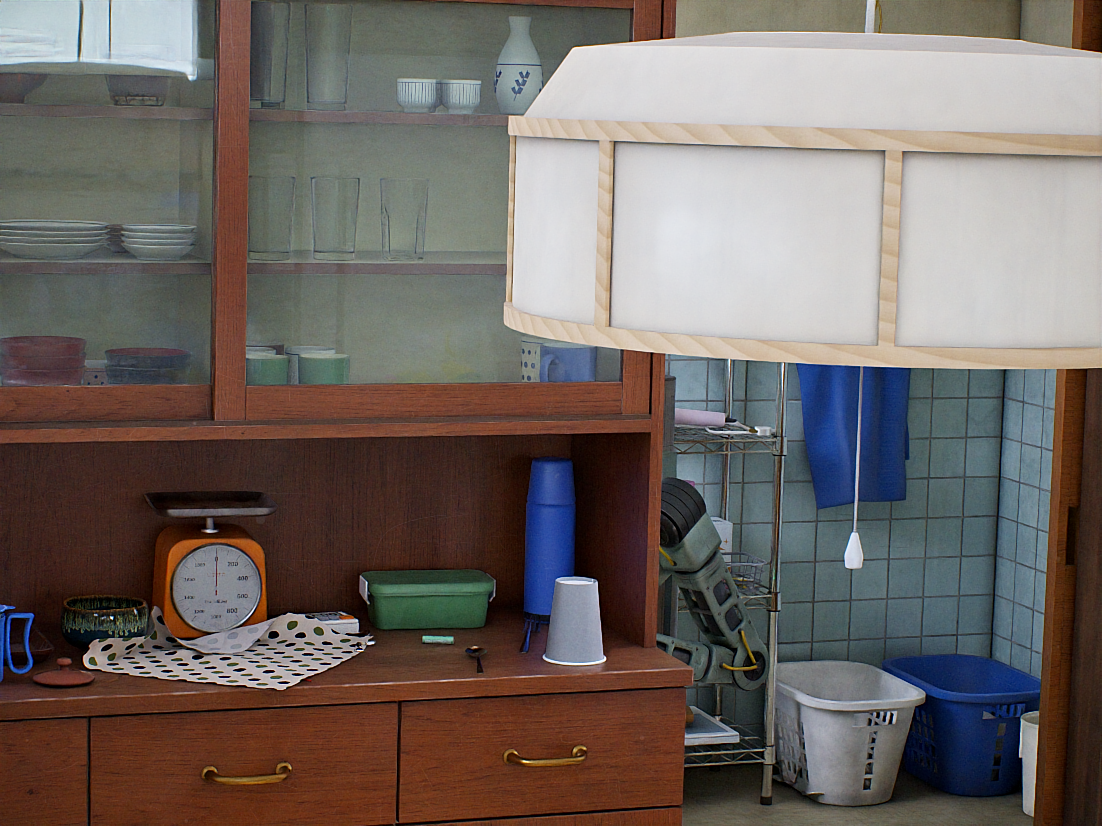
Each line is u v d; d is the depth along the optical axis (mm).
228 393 3534
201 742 3445
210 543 3719
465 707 3560
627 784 3652
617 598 3878
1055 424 4537
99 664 3556
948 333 1591
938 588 6832
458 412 3644
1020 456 6748
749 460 6612
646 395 3733
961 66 1605
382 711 3522
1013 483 6783
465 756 3568
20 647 3641
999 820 6241
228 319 3522
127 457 3843
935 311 1589
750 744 6462
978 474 6831
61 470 3813
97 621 3563
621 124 1643
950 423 6786
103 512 3841
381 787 3534
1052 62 1625
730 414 6530
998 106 1594
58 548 3825
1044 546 6634
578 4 3630
